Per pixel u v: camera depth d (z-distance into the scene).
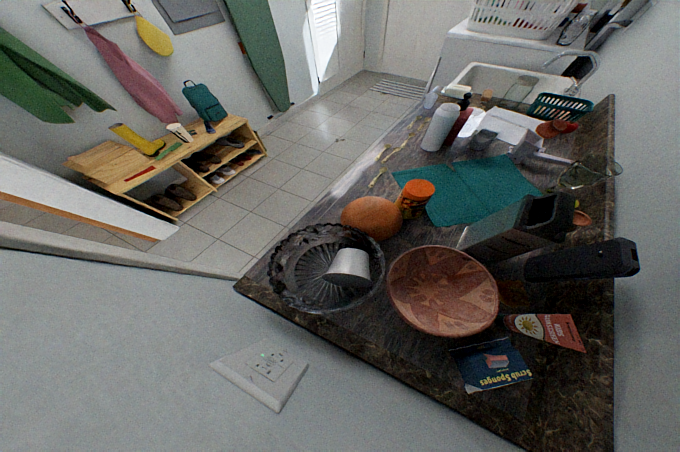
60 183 0.905
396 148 0.711
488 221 0.435
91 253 0.248
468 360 0.336
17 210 1.608
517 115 0.813
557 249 0.507
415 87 2.724
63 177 1.170
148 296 0.231
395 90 2.680
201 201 1.665
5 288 0.142
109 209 1.103
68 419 0.087
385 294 0.446
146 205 1.325
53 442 0.078
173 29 1.198
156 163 1.286
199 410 0.120
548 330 0.312
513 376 0.322
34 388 0.092
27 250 0.203
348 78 2.844
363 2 2.296
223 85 1.589
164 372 0.136
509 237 0.354
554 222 0.286
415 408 0.280
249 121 1.948
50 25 0.892
